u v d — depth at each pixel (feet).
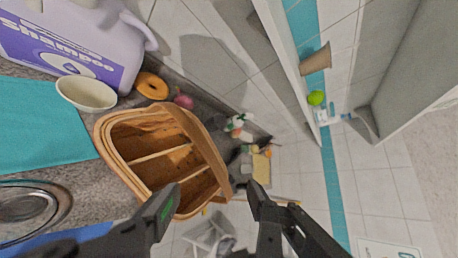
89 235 2.226
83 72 0.820
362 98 2.052
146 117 0.991
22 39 0.593
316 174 2.958
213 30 1.052
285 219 0.258
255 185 0.346
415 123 2.174
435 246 1.754
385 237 2.076
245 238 3.759
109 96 0.942
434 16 0.799
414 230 1.906
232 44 1.171
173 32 1.053
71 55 0.701
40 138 0.753
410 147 2.150
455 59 0.727
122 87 0.994
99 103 0.987
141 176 1.155
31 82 0.748
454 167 1.823
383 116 1.786
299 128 3.255
